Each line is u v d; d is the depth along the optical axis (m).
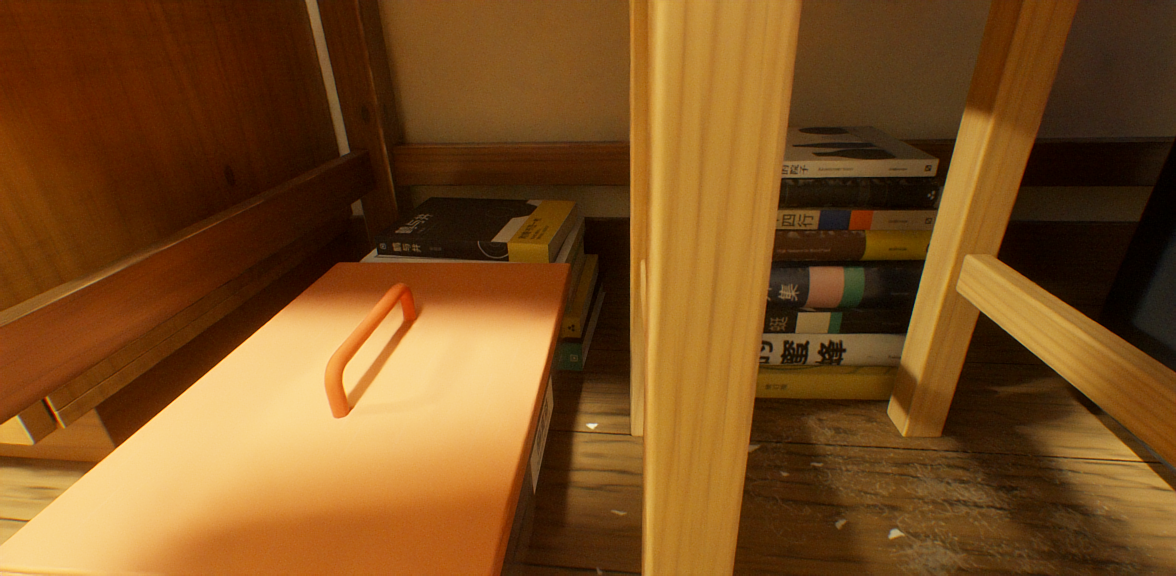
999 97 0.335
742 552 0.361
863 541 0.365
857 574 0.344
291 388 0.343
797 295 0.469
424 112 0.699
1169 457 0.239
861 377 0.485
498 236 0.538
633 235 0.384
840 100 0.637
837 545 0.363
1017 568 0.344
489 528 0.244
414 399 0.329
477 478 0.271
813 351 0.483
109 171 0.423
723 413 0.162
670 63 0.121
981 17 0.586
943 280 0.391
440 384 0.342
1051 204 0.660
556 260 0.532
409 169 0.673
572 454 0.447
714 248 0.139
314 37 0.675
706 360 0.154
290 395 0.336
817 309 0.481
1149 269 0.414
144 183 0.452
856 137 0.518
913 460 0.428
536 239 0.527
